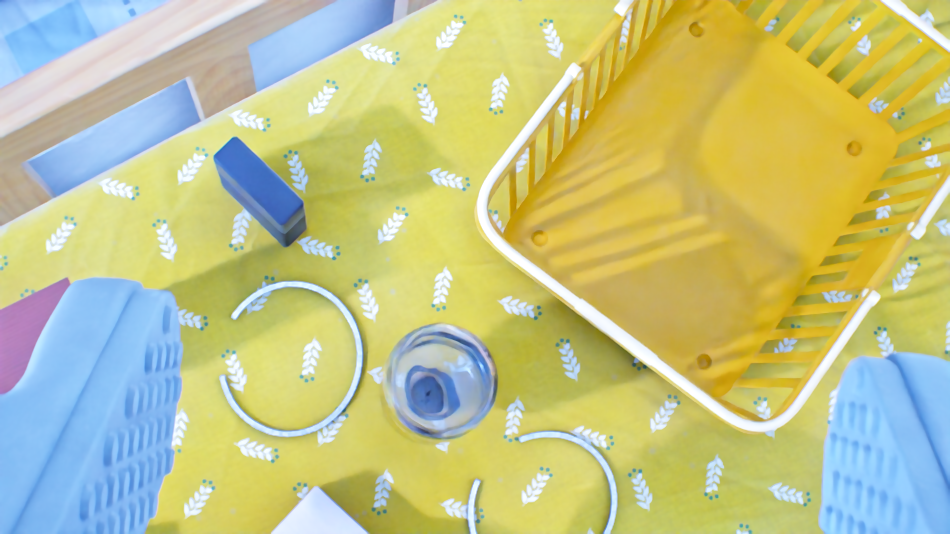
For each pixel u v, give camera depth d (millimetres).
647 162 662
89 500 129
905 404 153
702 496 647
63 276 638
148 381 155
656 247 657
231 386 637
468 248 653
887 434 149
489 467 641
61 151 1063
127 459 148
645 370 652
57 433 133
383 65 662
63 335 150
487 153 660
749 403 654
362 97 659
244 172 594
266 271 645
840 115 671
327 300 646
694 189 662
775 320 649
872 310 664
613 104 662
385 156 656
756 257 660
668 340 651
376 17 1164
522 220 651
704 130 666
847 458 161
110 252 641
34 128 853
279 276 645
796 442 653
